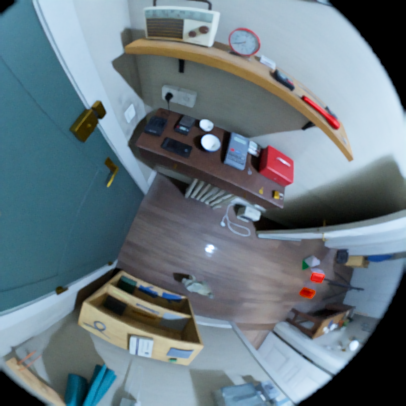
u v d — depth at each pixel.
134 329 0.594
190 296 1.442
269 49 0.227
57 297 0.485
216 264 1.548
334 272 1.354
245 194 0.705
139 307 0.978
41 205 0.362
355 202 0.449
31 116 0.215
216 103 0.582
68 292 0.600
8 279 0.199
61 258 0.534
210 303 1.412
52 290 0.461
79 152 0.476
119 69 0.424
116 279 1.252
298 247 1.569
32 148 0.263
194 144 0.690
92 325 0.577
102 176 0.708
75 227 0.604
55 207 0.438
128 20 0.253
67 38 0.145
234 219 1.687
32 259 0.337
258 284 1.458
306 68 0.197
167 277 1.506
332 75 0.134
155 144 0.687
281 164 0.588
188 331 0.834
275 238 1.563
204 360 0.573
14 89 0.123
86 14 0.122
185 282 1.281
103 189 0.768
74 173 0.494
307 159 0.555
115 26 0.240
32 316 0.271
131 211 1.469
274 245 1.593
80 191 0.573
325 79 0.172
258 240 1.616
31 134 0.241
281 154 0.604
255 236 1.630
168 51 0.261
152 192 1.758
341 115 0.220
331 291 1.225
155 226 1.657
